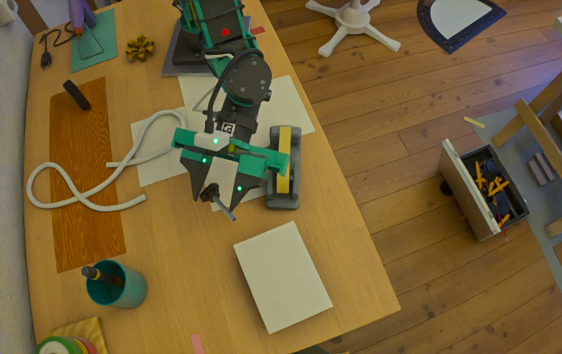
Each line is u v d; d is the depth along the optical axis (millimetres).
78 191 664
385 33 1992
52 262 602
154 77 783
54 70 811
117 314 563
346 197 651
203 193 541
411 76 1852
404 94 1798
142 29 856
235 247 560
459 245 1454
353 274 590
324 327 554
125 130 723
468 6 2111
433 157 1639
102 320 558
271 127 650
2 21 713
